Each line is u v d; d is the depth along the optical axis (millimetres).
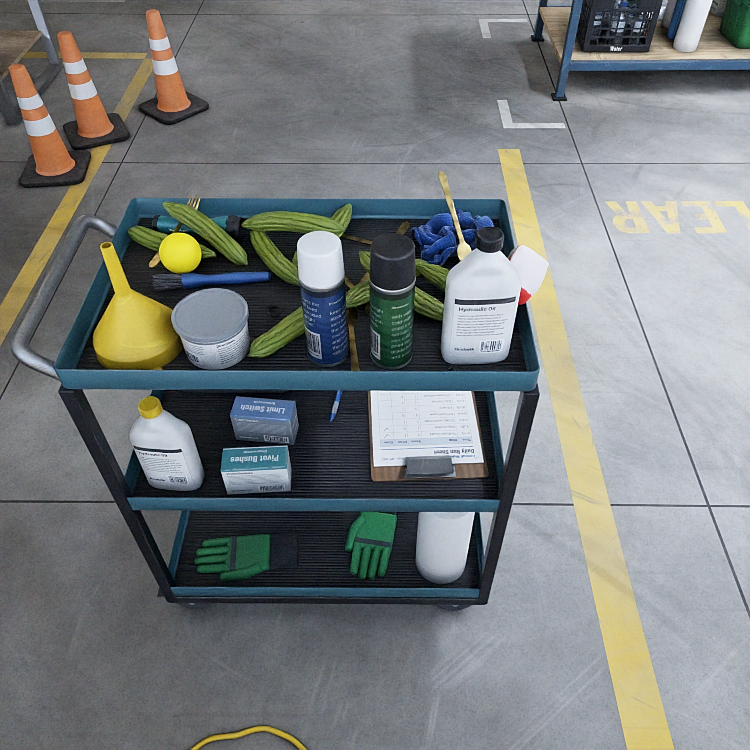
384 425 1408
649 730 1499
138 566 1768
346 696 1548
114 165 3123
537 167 3099
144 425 1176
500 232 917
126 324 1023
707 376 2215
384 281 931
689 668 1589
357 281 1202
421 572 1560
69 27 4227
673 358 2271
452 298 967
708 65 3424
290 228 1228
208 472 1337
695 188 2971
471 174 3061
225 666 1595
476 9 4417
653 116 3420
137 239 1258
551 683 1566
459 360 1051
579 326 2379
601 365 2251
